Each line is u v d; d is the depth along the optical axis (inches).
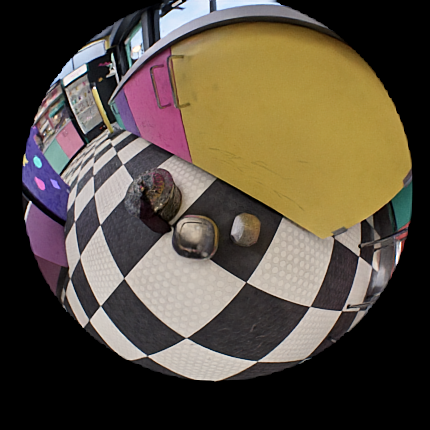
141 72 6.88
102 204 15.07
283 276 8.90
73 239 8.69
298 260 9.74
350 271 5.22
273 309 6.33
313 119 3.78
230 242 12.14
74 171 26.42
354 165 3.09
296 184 7.59
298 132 4.99
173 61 4.86
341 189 4.64
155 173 13.26
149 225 10.66
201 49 3.42
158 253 11.14
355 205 3.94
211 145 10.98
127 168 20.88
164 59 4.78
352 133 2.32
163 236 12.53
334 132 3.26
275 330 3.92
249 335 4.15
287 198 9.23
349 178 3.76
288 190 8.57
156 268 9.94
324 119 3.28
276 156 7.29
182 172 18.97
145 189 11.29
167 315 6.06
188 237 10.46
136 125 20.89
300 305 5.61
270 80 3.69
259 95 4.83
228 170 12.21
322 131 3.82
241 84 4.83
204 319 6.22
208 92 6.48
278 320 5.00
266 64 2.98
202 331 4.94
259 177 9.95
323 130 3.73
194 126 10.32
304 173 6.48
